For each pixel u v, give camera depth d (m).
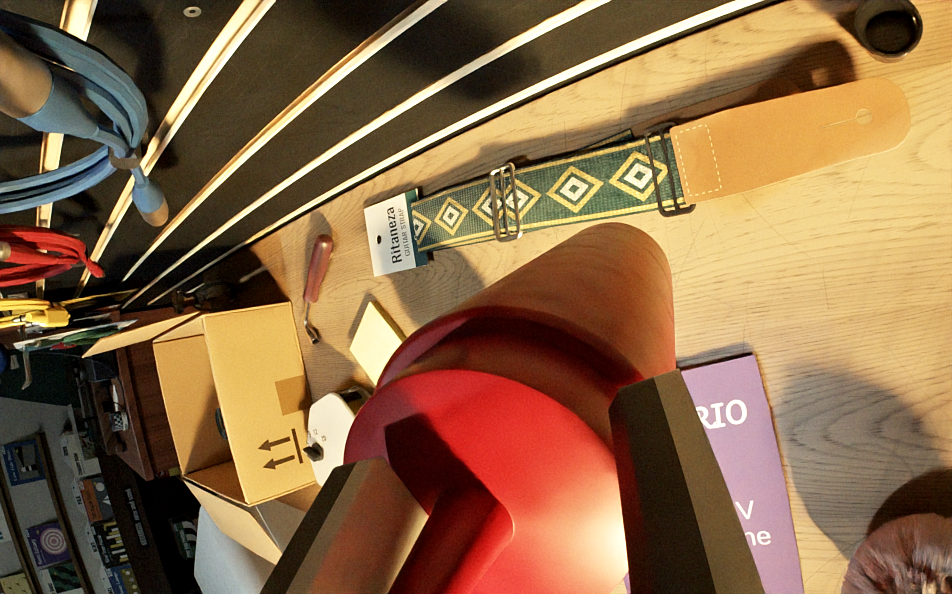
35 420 2.978
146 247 0.611
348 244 0.574
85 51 0.124
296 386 0.667
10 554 2.610
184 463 0.809
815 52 0.246
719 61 0.287
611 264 0.122
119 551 2.931
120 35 0.185
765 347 0.294
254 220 0.615
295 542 0.052
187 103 0.282
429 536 0.058
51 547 2.837
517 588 0.069
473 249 0.448
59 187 0.212
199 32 0.205
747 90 0.276
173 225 0.553
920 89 0.209
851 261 0.252
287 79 0.278
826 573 0.270
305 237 0.638
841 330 0.260
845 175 0.248
